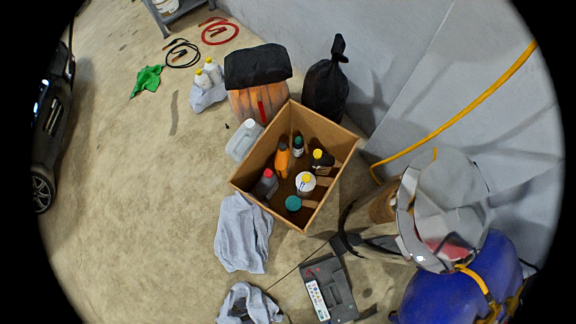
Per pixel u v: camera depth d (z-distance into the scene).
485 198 0.427
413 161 0.467
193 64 1.404
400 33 0.619
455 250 0.389
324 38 0.964
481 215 0.412
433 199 0.426
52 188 0.956
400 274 0.995
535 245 0.444
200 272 0.991
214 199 1.116
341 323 0.778
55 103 0.882
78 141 1.224
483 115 0.434
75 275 0.863
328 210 1.107
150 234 1.040
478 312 0.351
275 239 1.058
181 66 1.396
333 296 0.804
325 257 0.996
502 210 0.622
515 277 0.354
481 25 0.284
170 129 1.244
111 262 0.959
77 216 1.029
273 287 0.981
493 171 0.489
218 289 0.967
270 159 1.146
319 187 1.135
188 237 1.047
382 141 0.937
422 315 0.500
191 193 1.123
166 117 1.272
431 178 0.442
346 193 1.134
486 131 0.450
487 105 0.405
